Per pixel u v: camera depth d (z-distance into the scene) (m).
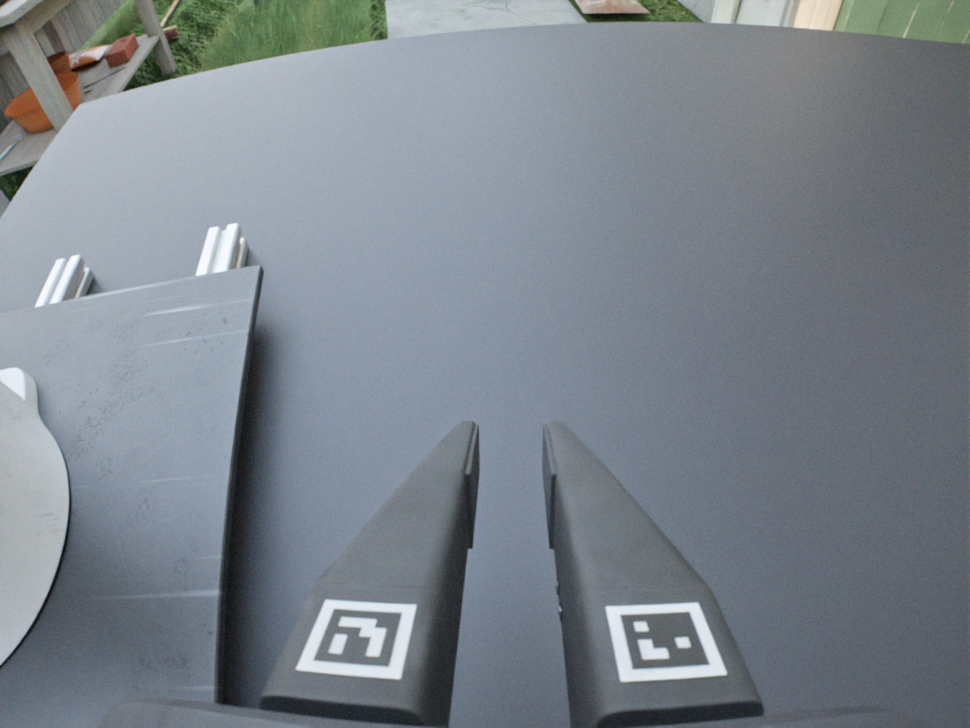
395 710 0.058
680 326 0.280
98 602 0.178
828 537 0.209
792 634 0.187
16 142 1.754
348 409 0.258
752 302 0.288
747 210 0.335
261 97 0.456
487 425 0.250
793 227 0.325
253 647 0.194
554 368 0.267
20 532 0.173
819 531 0.211
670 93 0.429
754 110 0.414
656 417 0.249
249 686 0.185
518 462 0.238
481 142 0.388
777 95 0.432
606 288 0.297
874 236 0.320
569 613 0.089
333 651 0.066
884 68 0.483
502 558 0.213
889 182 0.356
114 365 0.246
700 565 0.207
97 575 0.185
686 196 0.344
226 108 0.449
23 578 0.170
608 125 0.398
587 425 0.248
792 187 0.350
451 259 0.315
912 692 0.167
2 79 2.177
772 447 0.236
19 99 1.796
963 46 0.546
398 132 0.402
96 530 0.196
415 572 0.083
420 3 2.774
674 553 0.086
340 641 0.068
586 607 0.075
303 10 2.616
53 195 0.392
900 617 0.185
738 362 0.265
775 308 0.285
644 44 0.492
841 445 0.234
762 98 0.427
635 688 0.060
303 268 0.317
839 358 0.263
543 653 0.191
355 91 0.448
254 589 0.208
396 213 0.343
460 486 0.115
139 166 0.403
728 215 0.332
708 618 0.070
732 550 0.210
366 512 0.227
